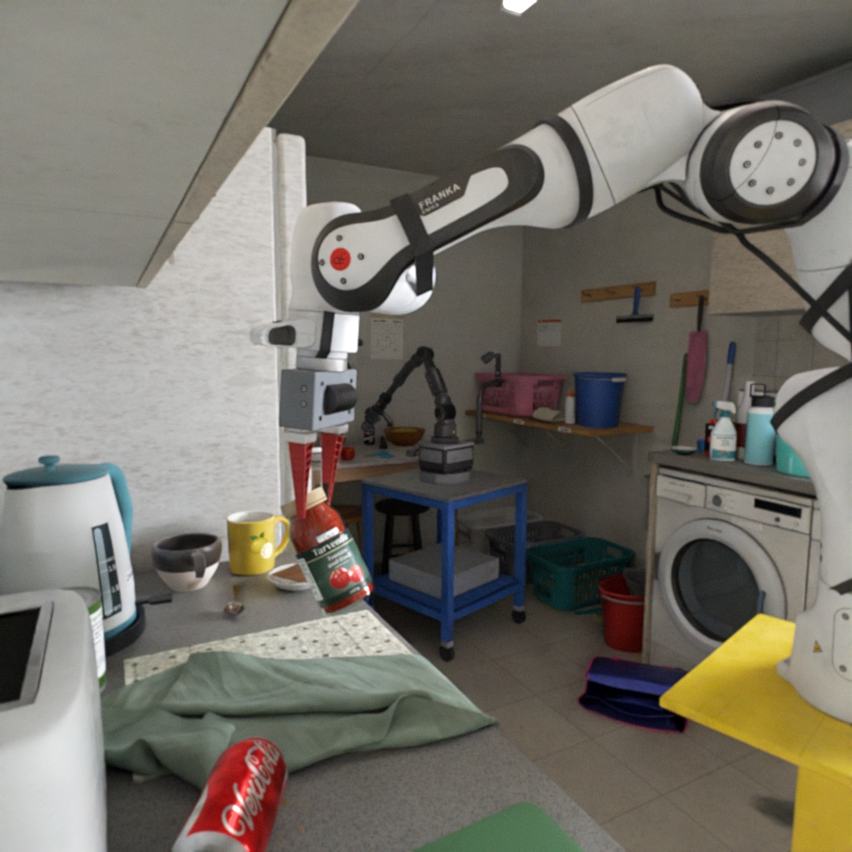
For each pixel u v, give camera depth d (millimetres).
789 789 1840
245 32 200
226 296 1109
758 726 670
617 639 2676
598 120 596
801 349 2473
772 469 2053
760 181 535
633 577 2861
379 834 496
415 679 720
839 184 549
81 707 366
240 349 1131
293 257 742
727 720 681
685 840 1646
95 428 1034
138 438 1066
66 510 755
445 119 2809
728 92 2503
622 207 3279
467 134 3002
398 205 610
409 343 3750
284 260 1153
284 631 844
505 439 4164
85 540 766
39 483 762
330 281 630
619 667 2287
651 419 3180
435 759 587
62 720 343
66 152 323
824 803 718
